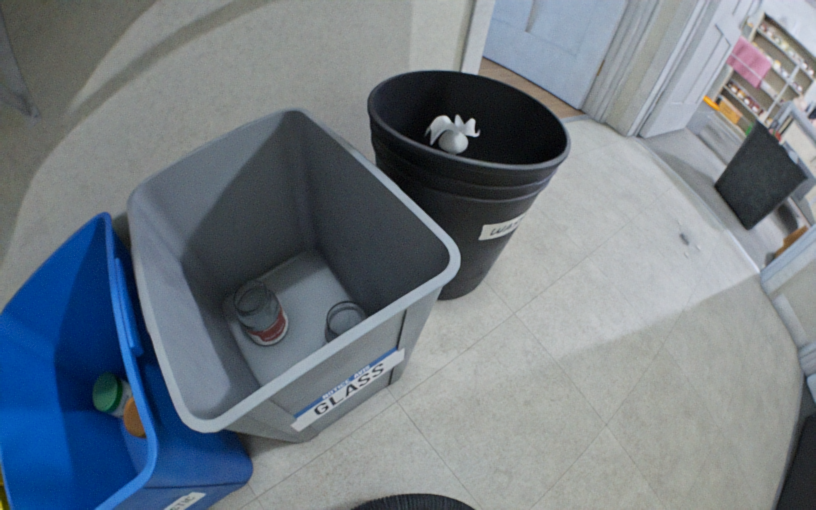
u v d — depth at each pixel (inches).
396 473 21.10
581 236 31.96
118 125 10.25
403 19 15.95
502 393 24.12
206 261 20.49
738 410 25.86
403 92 17.99
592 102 44.27
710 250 36.18
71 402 14.11
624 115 42.76
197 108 13.30
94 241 12.55
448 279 11.94
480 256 21.10
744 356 29.12
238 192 18.35
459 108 20.42
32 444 8.74
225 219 19.17
